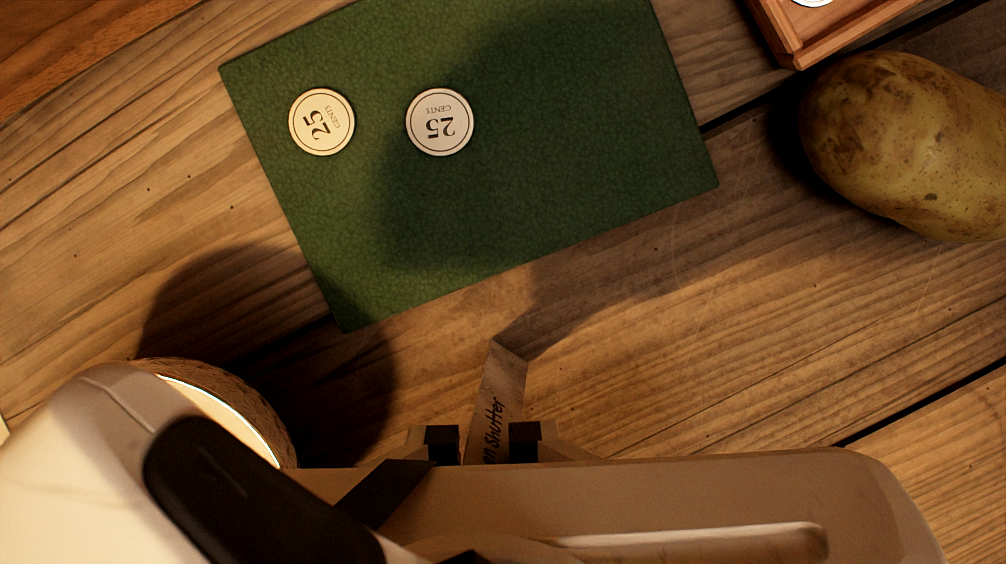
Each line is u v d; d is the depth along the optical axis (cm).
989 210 25.5
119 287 32.0
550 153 29.6
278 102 29.5
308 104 29.3
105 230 31.4
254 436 32.7
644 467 19.9
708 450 33.0
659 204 30.0
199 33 29.3
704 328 31.6
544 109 29.2
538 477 19.6
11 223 31.5
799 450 20.3
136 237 31.5
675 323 31.6
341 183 30.2
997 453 32.6
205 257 31.6
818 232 30.5
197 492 8.3
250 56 29.1
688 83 29.2
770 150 29.7
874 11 26.2
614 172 29.7
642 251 30.9
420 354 32.3
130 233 31.4
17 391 33.5
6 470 8.0
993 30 28.1
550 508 18.2
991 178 25.1
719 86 29.2
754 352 31.8
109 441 8.0
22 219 31.4
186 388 32.2
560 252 31.1
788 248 30.7
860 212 30.2
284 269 31.6
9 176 31.0
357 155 29.9
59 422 7.8
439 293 31.2
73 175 30.9
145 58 29.6
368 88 29.3
